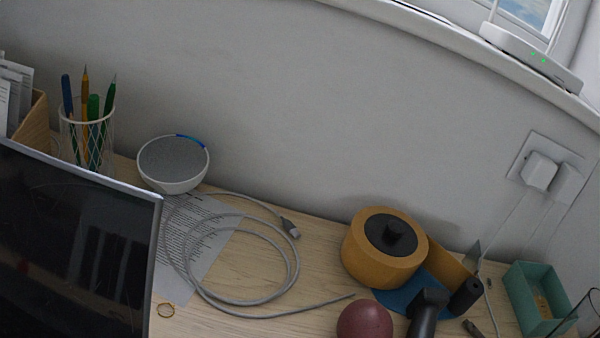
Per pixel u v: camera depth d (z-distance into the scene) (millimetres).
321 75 435
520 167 459
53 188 147
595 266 564
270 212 502
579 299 626
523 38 516
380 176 499
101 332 167
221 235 438
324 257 457
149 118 488
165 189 429
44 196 148
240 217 476
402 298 422
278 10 398
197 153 474
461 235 540
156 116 485
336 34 406
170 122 488
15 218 150
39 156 144
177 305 335
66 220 151
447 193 502
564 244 536
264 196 536
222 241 430
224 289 372
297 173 510
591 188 467
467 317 419
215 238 431
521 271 461
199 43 427
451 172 483
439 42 363
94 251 155
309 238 480
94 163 403
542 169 420
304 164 501
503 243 543
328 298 401
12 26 420
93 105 362
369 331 311
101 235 153
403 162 484
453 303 405
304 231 489
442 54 402
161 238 402
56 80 468
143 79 458
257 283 392
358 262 420
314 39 412
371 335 308
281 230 473
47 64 454
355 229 435
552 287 473
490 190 492
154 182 422
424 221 532
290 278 412
